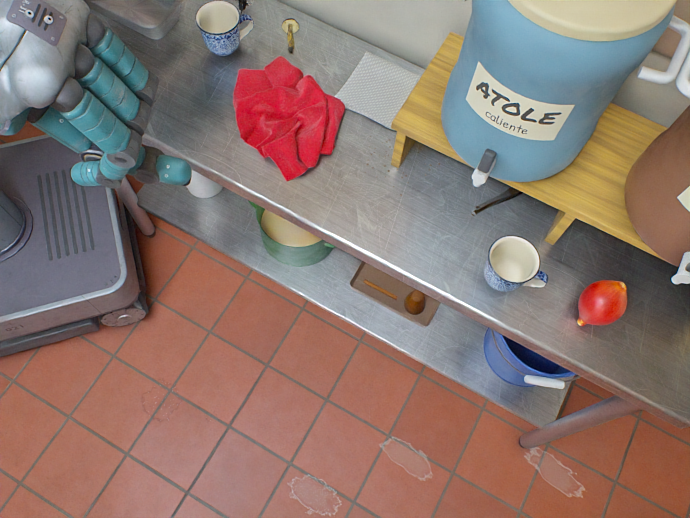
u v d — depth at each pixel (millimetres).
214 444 1702
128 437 1702
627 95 1043
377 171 1130
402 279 1073
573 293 1048
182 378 1770
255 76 1198
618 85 799
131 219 1852
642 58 750
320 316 1856
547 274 1060
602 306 971
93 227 1636
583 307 995
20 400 1732
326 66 1219
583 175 987
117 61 576
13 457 1673
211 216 1730
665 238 889
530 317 1029
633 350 1012
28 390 1744
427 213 1099
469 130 922
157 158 680
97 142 564
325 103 1131
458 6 1069
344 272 1676
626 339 1019
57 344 1797
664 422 1764
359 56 1232
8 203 1547
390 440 1721
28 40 493
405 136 1038
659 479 1703
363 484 1674
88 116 536
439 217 1097
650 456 1726
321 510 1645
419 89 1044
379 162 1137
